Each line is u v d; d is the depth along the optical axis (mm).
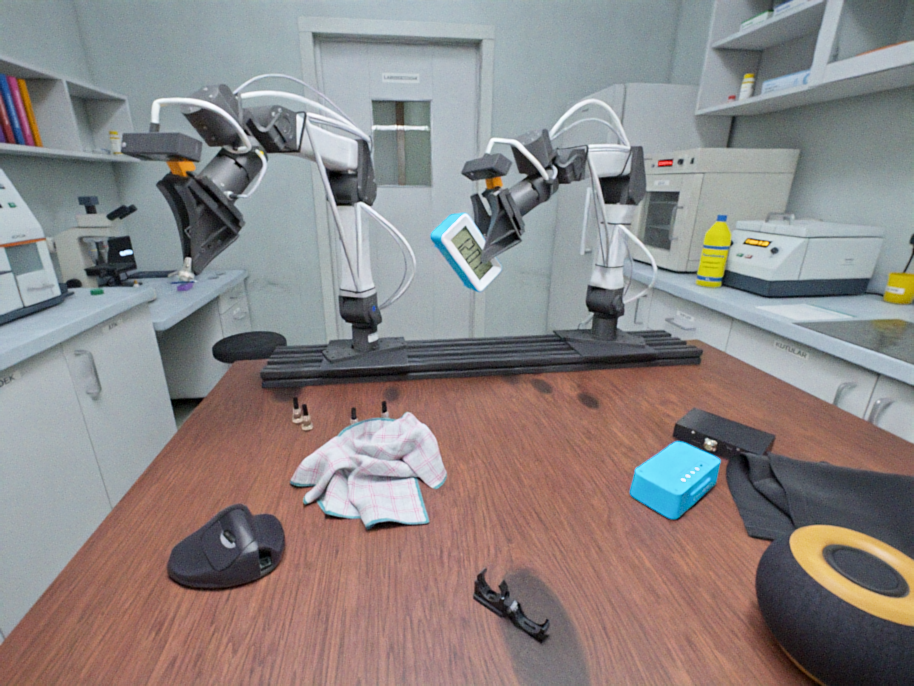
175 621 449
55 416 1161
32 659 413
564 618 453
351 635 435
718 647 425
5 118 1552
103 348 1364
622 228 984
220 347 1956
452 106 2621
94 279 1887
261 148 639
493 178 754
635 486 618
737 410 873
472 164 772
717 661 412
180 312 1809
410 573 505
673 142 2141
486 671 403
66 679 396
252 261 2702
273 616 455
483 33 2438
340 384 984
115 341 1425
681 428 761
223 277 2455
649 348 1076
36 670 404
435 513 598
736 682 395
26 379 1074
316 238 2703
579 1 2454
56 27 2060
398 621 450
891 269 1512
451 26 2409
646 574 504
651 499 602
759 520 580
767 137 1982
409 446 677
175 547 514
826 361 1120
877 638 341
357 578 499
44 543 1110
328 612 459
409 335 3069
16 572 1026
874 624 344
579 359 1046
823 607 365
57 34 2065
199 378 2442
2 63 1582
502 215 749
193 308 1930
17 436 1042
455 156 2716
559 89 2592
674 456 652
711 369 1068
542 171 756
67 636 434
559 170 798
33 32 1923
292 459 715
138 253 2607
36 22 1941
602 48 2547
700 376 1029
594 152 855
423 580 496
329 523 580
